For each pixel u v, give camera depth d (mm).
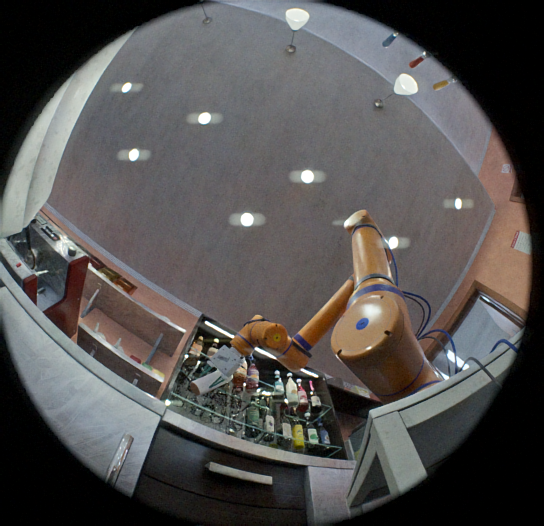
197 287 1921
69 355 376
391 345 355
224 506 296
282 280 1898
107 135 1528
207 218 1759
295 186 1688
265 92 1468
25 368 254
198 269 1876
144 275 1896
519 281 1113
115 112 1466
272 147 1604
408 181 1644
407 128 1504
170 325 1315
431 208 1701
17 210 275
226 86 1449
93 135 1515
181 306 1939
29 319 347
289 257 1844
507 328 1426
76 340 981
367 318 427
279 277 1891
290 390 1498
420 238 1783
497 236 1532
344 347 413
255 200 1720
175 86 1430
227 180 1677
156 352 1344
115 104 1440
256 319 956
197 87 1444
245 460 451
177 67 1370
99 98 1400
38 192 333
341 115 1511
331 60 1351
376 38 1601
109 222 1758
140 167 1631
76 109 308
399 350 362
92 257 1440
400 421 204
